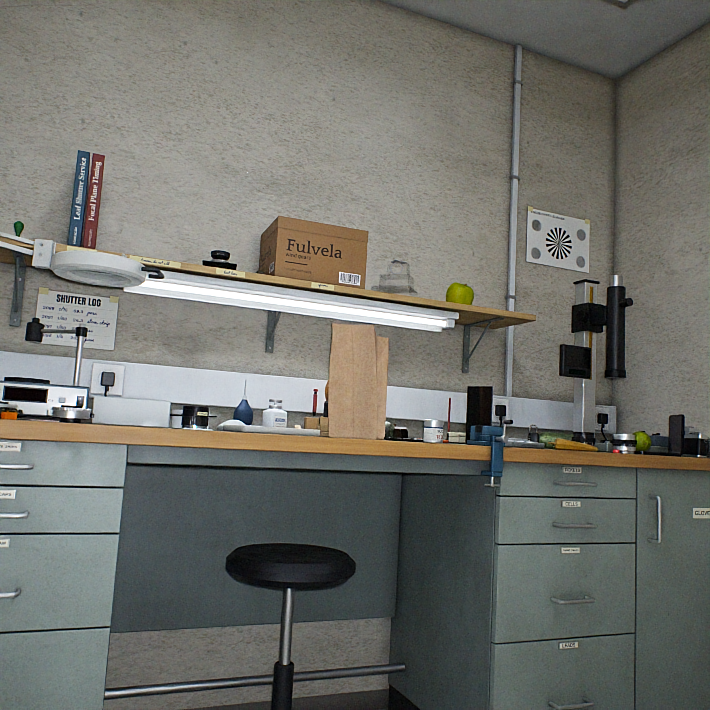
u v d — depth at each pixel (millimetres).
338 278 1971
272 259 1942
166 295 1827
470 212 2454
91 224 1732
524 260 2532
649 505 1887
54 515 1296
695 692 1894
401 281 2318
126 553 1841
